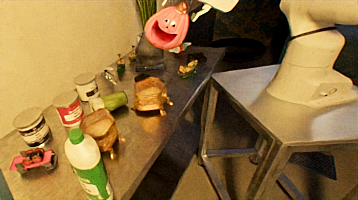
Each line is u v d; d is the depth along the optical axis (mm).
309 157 1091
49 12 738
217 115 1560
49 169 512
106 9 975
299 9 510
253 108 608
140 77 813
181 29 422
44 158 514
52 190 452
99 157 319
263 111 587
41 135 594
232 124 1441
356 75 1396
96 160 309
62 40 815
